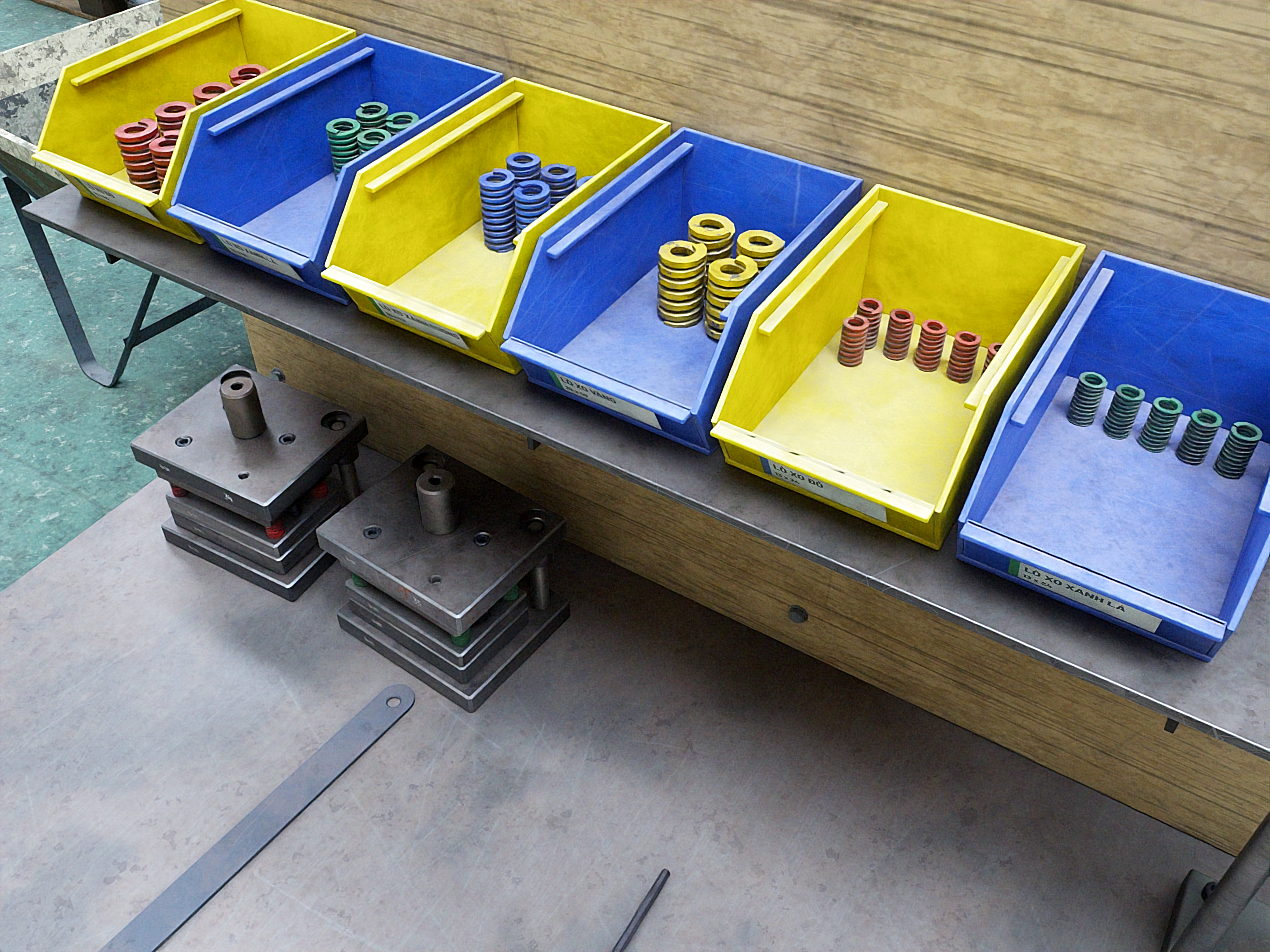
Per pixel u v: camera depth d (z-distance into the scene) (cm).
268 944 67.9
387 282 63.5
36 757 77.0
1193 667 45.7
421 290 63.5
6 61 208.8
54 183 193.6
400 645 81.8
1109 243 53.9
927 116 55.1
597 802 74.9
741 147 61.0
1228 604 45.2
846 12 54.2
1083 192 53.1
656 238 64.2
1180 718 44.3
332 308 62.9
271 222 68.5
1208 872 71.7
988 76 52.4
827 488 49.9
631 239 61.7
